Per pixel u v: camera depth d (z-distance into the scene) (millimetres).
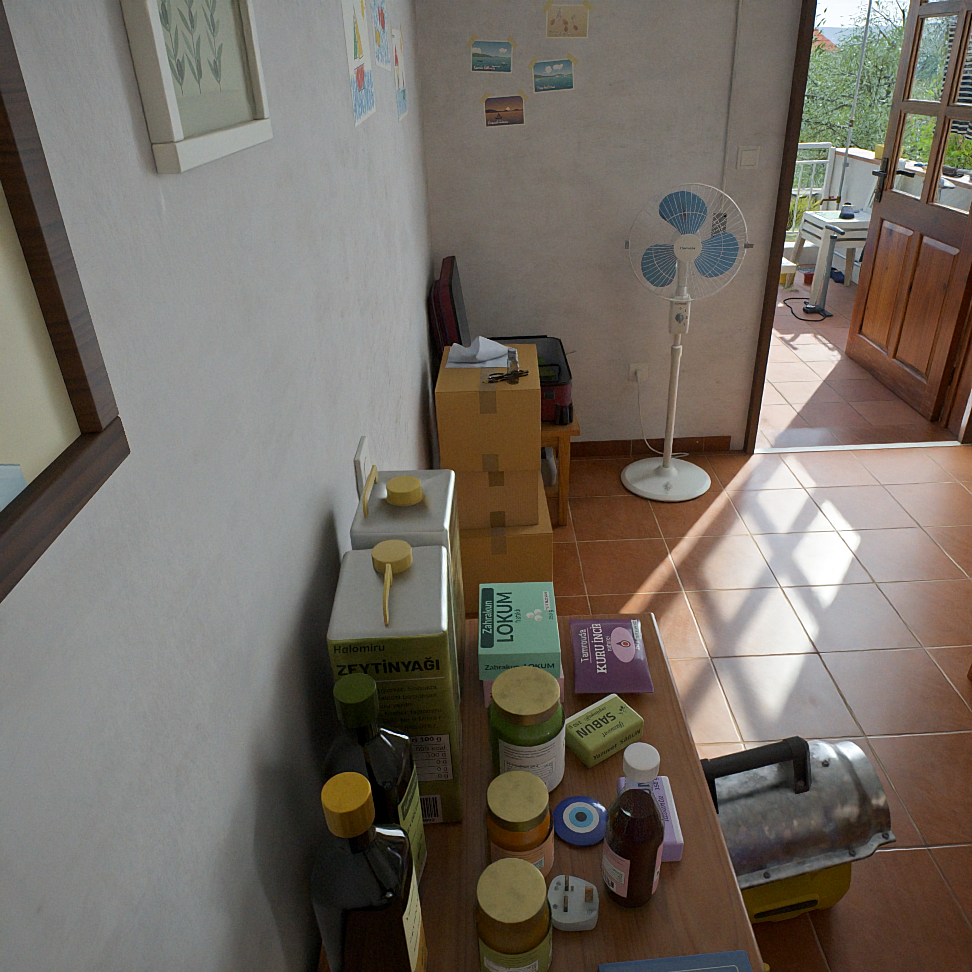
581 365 3242
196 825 488
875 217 4032
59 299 328
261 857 614
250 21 619
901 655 2242
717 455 3410
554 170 2853
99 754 373
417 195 2389
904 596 2483
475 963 708
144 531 434
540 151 2819
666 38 2636
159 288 466
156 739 437
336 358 1011
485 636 983
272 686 668
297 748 740
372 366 1324
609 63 2675
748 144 2811
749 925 728
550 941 678
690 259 2649
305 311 847
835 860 1411
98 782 371
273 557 688
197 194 534
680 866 786
